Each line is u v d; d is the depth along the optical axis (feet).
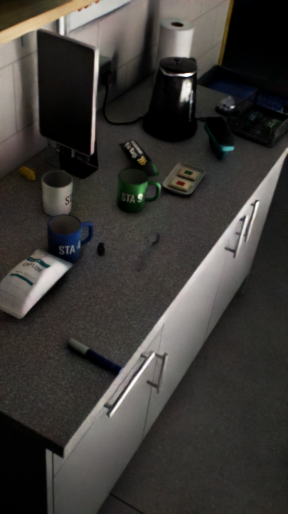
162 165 5.686
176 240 4.843
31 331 3.966
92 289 4.321
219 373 7.554
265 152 6.060
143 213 5.077
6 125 5.049
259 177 5.689
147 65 7.095
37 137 5.559
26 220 4.854
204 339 7.197
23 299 3.945
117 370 3.732
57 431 3.418
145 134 6.104
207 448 6.726
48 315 4.089
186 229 4.966
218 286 6.570
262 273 9.096
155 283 4.433
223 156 5.757
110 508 6.095
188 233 4.928
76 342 3.862
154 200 5.097
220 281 6.543
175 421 6.955
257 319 8.343
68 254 4.410
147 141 6.001
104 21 5.804
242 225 5.697
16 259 4.487
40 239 4.690
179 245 4.798
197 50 8.384
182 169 5.576
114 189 5.307
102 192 5.254
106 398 3.720
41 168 5.449
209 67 9.136
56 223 4.478
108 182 5.381
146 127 6.115
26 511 4.244
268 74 14.839
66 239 4.299
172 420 6.961
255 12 18.337
